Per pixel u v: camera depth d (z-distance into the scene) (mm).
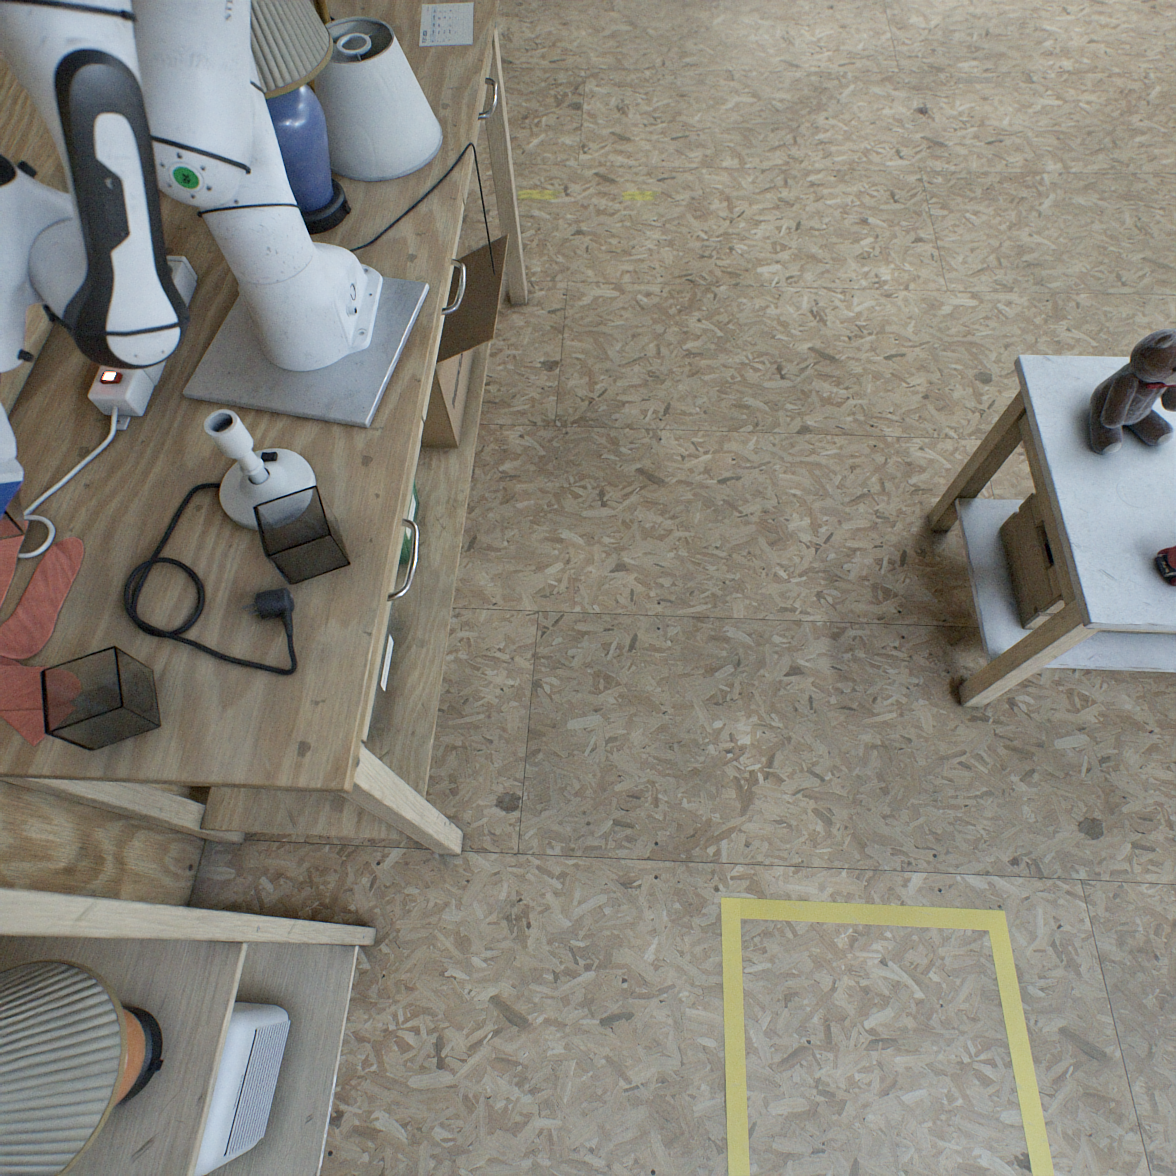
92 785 1154
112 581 933
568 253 2451
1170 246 2428
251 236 887
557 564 1937
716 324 2303
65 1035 731
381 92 1183
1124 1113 1403
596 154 2676
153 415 1049
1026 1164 1370
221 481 998
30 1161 696
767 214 2524
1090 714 1743
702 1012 1483
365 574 933
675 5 3095
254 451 1020
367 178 1265
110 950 983
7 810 1098
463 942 1544
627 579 1915
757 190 2579
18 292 668
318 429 1035
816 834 1631
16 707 856
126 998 958
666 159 2659
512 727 1746
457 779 1694
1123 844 1614
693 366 2229
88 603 919
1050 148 2656
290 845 1634
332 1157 1386
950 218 2504
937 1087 1423
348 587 925
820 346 2258
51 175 1142
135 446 1026
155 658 886
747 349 2256
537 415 2154
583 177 2620
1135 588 1266
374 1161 1382
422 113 1254
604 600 1889
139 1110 905
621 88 2848
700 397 2176
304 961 1424
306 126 1073
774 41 2972
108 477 1003
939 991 1494
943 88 2821
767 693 1776
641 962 1524
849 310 2323
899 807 1654
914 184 2582
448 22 1477
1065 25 2988
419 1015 1486
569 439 2114
